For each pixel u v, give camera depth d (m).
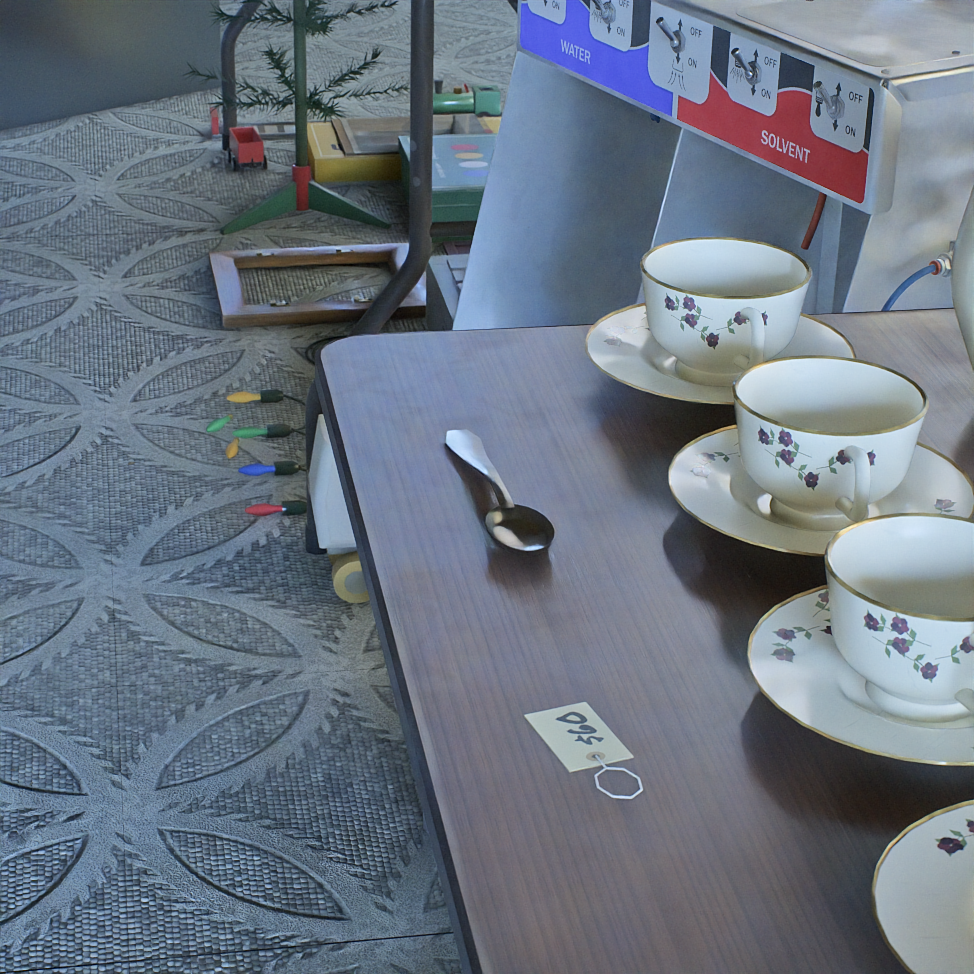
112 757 2.222
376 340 1.277
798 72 1.520
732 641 0.982
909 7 1.613
